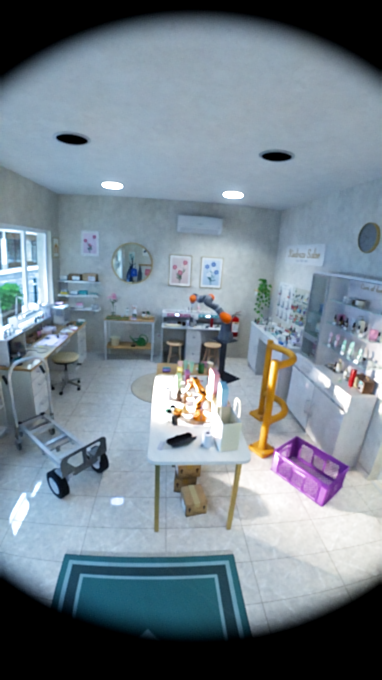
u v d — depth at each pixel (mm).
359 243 2863
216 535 1968
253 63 1135
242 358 5720
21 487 2206
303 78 1200
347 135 1761
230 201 4643
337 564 1714
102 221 4851
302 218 4249
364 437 2649
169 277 5202
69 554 1697
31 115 1704
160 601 1461
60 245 4890
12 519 1885
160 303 5329
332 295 3060
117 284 5164
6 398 2908
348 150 2016
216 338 4578
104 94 1482
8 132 1962
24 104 1531
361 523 2058
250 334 5230
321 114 1537
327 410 2831
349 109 1417
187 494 2184
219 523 2074
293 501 2310
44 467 2476
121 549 1796
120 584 1544
